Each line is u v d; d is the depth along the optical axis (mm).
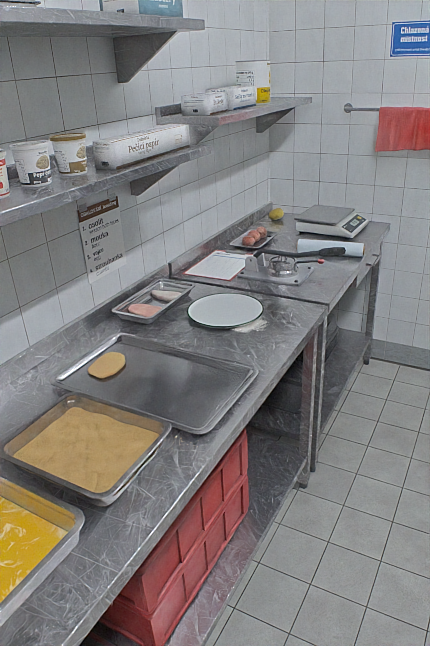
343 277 2009
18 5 1011
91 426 1208
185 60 1953
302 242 2245
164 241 2070
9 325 1445
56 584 860
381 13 2254
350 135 2566
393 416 2567
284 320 1705
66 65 1441
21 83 1319
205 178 2260
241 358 1502
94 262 1710
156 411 1286
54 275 1566
